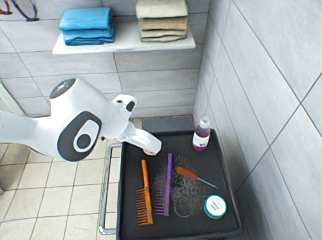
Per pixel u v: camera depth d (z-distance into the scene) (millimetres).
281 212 607
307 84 474
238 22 828
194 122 1888
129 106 560
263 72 665
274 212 646
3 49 1302
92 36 1041
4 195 1477
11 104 1652
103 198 635
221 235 566
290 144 551
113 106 526
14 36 1244
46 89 1581
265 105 665
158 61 1467
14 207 1425
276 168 624
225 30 977
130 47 1068
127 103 554
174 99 1778
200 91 1568
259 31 672
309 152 481
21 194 1480
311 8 448
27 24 1196
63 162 1643
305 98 484
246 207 861
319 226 467
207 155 742
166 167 712
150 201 635
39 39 1272
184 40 1110
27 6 1124
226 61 988
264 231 716
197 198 648
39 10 1143
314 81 452
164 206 633
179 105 1843
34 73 1460
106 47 1067
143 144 541
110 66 1468
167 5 1000
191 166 715
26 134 468
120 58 1425
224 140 1086
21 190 1498
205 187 670
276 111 607
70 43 1075
